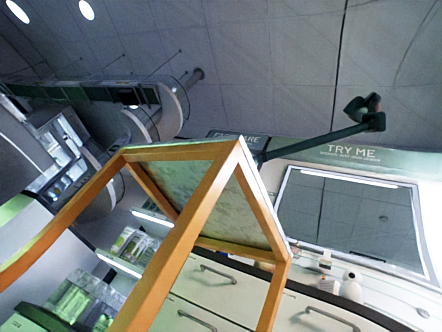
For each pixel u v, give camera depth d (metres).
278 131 2.914
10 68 4.025
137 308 0.287
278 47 2.256
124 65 3.256
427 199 1.456
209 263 0.945
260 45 2.314
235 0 2.129
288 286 0.825
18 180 1.141
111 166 0.646
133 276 1.342
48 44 3.625
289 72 2.374
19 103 3.847
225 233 0.795
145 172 0.737
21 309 1.087
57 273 1.353
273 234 0.613
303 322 0.743
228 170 0.443
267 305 0.627
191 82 2.664
